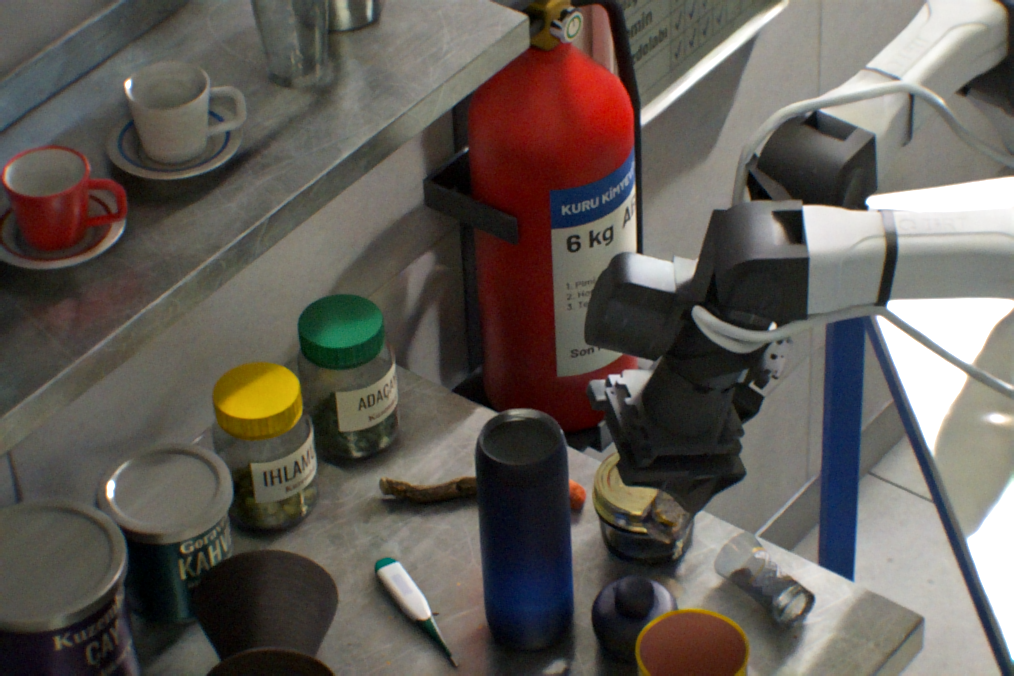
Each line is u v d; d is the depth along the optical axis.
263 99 2.270
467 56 2.302
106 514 2.441
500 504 2.347
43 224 2.103
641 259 2.164
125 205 2.117
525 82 2.678
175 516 2.439
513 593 2.406
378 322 2.586
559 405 2.862
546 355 2.823
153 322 2.095
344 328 2.582
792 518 3.750
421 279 2.843
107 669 2.384
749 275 2.113
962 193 2.859
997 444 2.589
